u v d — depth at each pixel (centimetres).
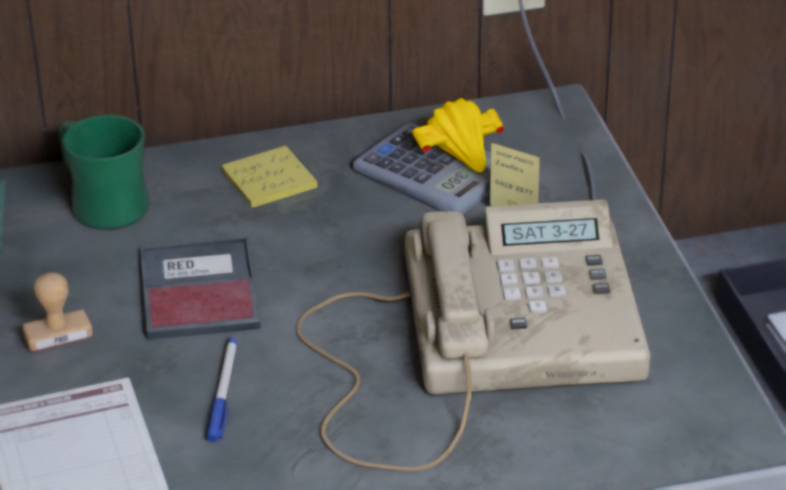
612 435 197.5
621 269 210.4
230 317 210.2
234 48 233.2
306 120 241.0
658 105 251.4
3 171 232.8
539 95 242.8
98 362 207.1
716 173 259.7
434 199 225.1
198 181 230.6
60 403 202.3
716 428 198.0
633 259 218.4
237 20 231.2
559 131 237.0
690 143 256.0
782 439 196.7
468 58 241.2
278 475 194.1
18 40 226.4
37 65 229.1
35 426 199.8
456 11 237.1
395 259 219.1
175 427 199.5
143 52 230.8
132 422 200.0
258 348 208.3
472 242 211.1
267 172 230.4
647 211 224.9
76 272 218.4
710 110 253.7
